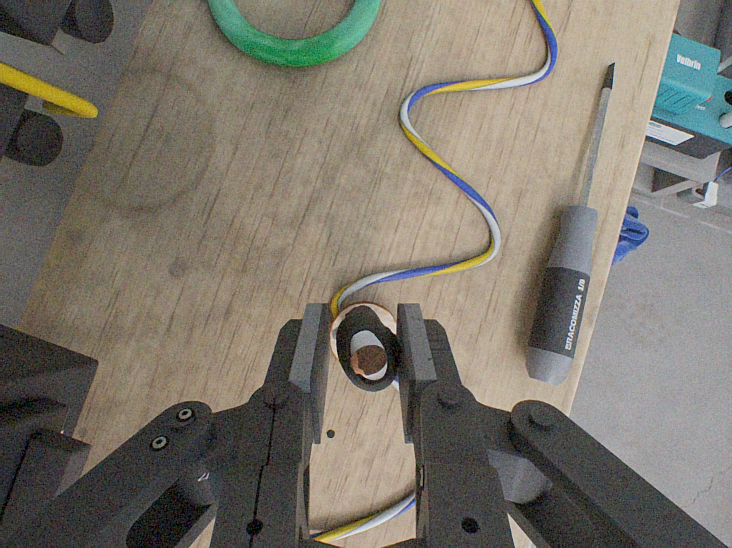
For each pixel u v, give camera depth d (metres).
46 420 0.105
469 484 0.065
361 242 0.177
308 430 0.093
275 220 0.176
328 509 0.167
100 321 0.170
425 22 0.186
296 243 0.176
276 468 0.068
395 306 0.175
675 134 0.835
